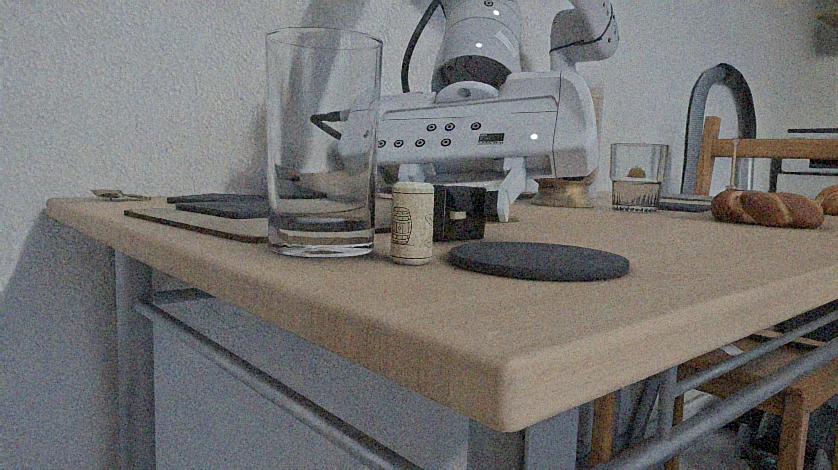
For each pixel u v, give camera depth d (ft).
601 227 1.850
